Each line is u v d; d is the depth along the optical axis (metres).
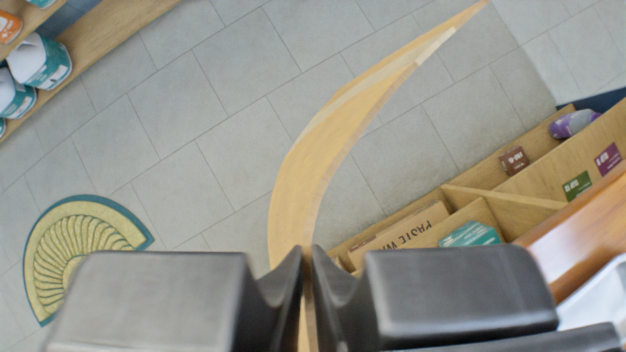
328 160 0.166
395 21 1.343
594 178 0.830
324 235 1.369
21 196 1.437
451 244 0.782
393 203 1.355
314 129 0.302
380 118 1.352
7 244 1.446
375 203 1.358
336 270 0.108
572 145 0.832
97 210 1.397
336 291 0.088
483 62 1.328
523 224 0.696
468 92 1.333
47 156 1.426
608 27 1.291
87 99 1.411
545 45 1.312
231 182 1.384
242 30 1.373
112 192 1.410
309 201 0.156
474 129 1.334
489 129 1.331
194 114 1.387
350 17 1.351
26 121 1.430
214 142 1.385
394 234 1.166
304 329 0.197
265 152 1.376
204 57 1.382
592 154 0.829
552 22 1.308
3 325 1.459
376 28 1.347
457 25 0.223
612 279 0.423
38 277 1.420
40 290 1.422
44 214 1.423
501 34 1.322
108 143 1.408
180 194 1.395
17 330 1.454
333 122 0.231
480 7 0.239
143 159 1.401
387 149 1.353
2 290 1.454
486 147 1.333
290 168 0.295
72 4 1.180
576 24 1.301
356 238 1.244
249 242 1.384
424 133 1.345
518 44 1.319
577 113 1.076
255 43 1.371
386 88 0.188
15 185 1.438
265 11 1.367
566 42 1.306
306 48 1.362
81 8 1.233
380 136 1.353
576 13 1.300
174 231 1.399
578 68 1.305
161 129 1.395
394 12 1.342
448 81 1.337
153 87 1.395
